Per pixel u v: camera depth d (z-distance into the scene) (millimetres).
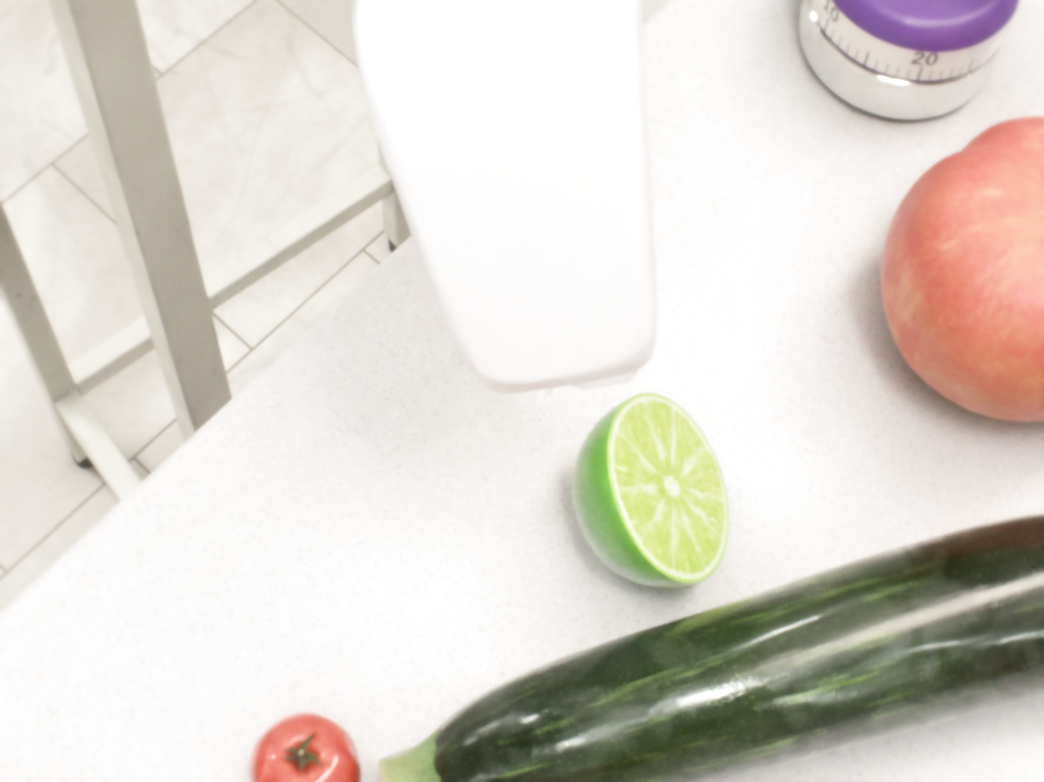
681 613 464
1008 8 518
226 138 1663
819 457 488
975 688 421
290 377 493
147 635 455
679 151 537
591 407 493
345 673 452
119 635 454
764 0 568
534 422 490
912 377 502
